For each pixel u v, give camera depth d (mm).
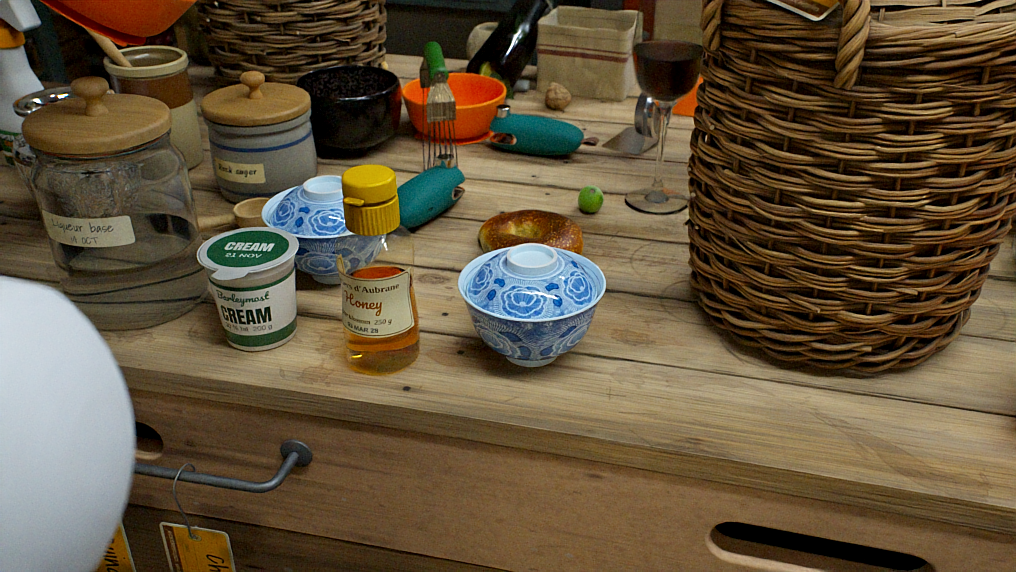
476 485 707
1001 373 724
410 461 711
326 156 1083
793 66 608
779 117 635
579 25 1312
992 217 649
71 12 682
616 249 892
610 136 1141
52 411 229
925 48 569
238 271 696
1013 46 576
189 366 727
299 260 797
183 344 753
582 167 1060
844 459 638
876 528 637
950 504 611
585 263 740
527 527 715
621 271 855
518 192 1002
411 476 718
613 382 709
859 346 691
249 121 914
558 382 709
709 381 711
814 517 645
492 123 1085
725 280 725
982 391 704
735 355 741
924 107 589
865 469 629
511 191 1004
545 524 709
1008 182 641
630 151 1097
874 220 630
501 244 849
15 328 231
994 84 591
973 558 630
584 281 699
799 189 641
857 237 642
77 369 241
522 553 730
